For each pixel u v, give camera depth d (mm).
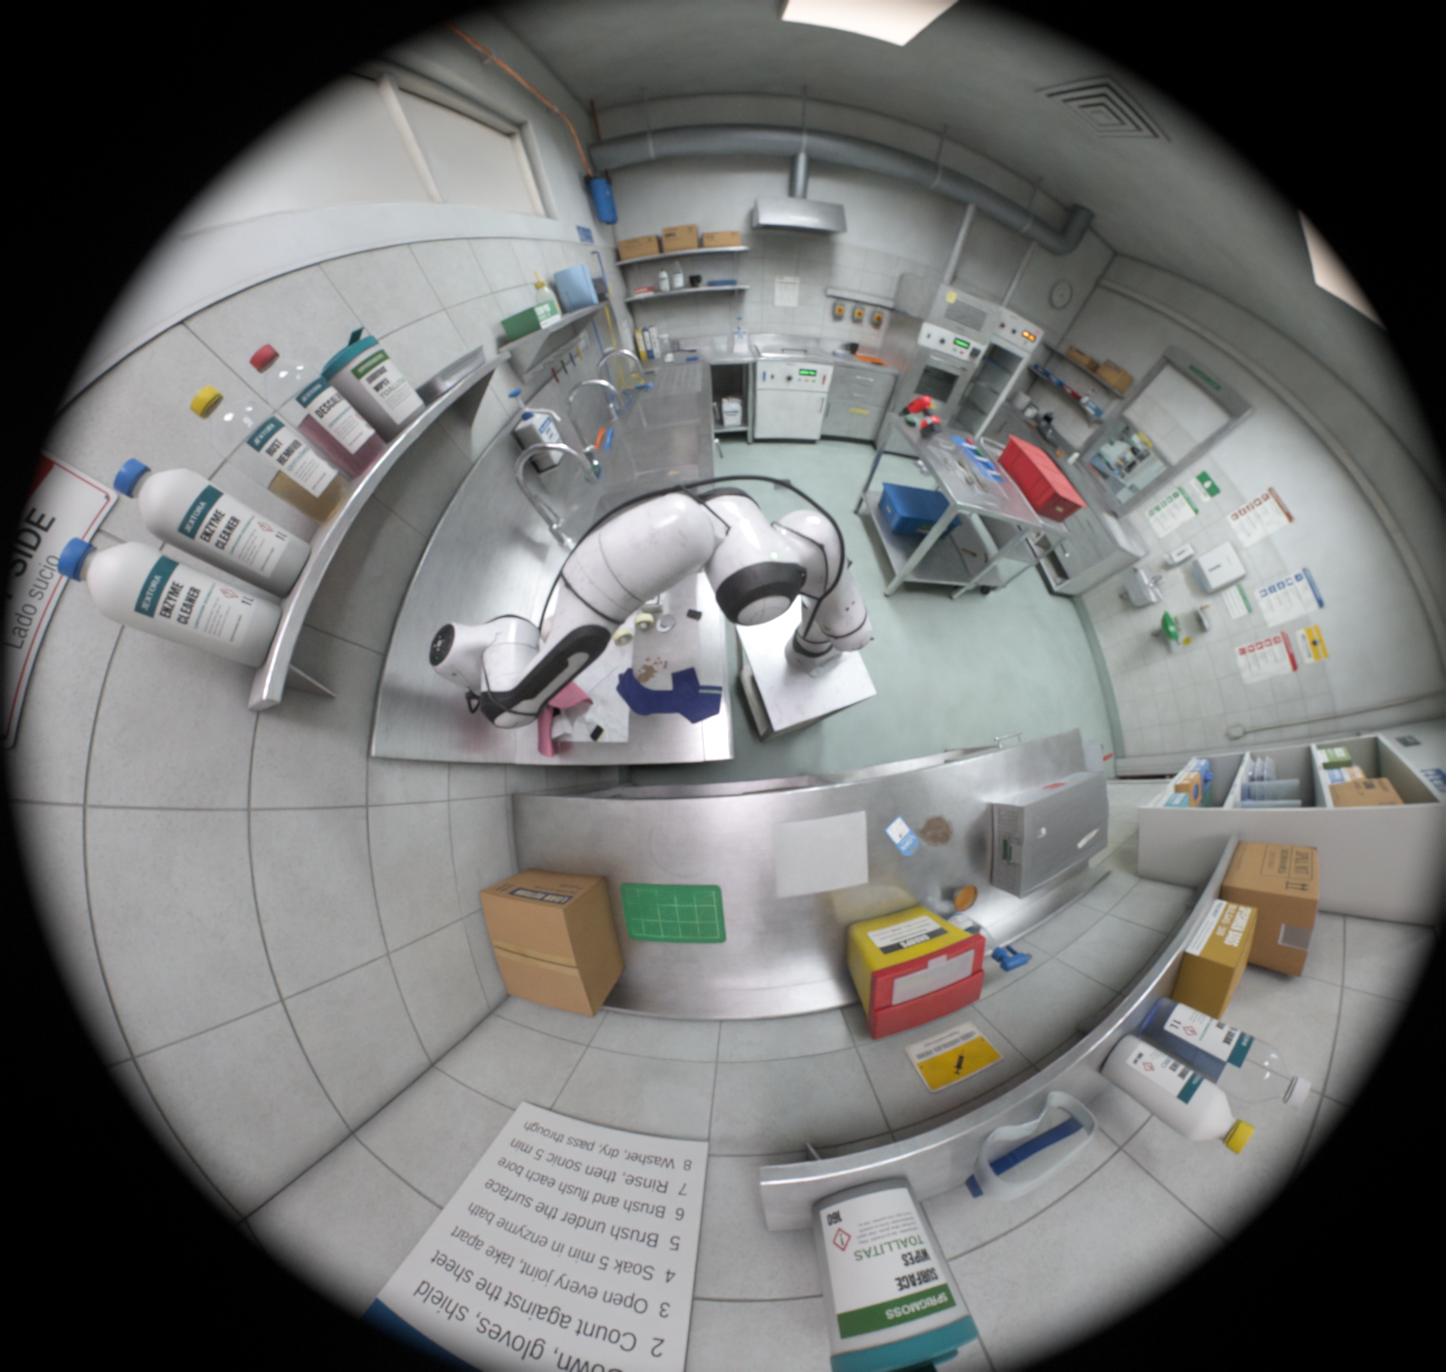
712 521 290
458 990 253
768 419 1975
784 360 1394
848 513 2011
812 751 1566
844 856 602
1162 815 293
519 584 713
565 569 272
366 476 134
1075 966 232
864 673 905
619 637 696
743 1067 279
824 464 2193
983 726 1571
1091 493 1126
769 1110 180
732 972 529
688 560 275
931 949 368
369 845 218
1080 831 461
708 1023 405
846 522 1983
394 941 187
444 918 313
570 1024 339
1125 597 1201
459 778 473
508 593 665
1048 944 341
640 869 604
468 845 450
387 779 288
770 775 1538
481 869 465
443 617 439
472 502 466
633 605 308
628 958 535
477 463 445
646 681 719
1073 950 275
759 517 315
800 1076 246
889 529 1680
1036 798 521
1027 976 291
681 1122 154
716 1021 412
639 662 732
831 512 2010
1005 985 301
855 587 488
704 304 1133
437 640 271
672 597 779
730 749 672
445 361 217
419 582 362
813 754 1562
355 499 129
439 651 266
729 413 1956
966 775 642
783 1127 145
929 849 598
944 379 1358
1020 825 499
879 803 635
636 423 1220
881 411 1857
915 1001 300
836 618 516
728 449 2262
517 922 387
